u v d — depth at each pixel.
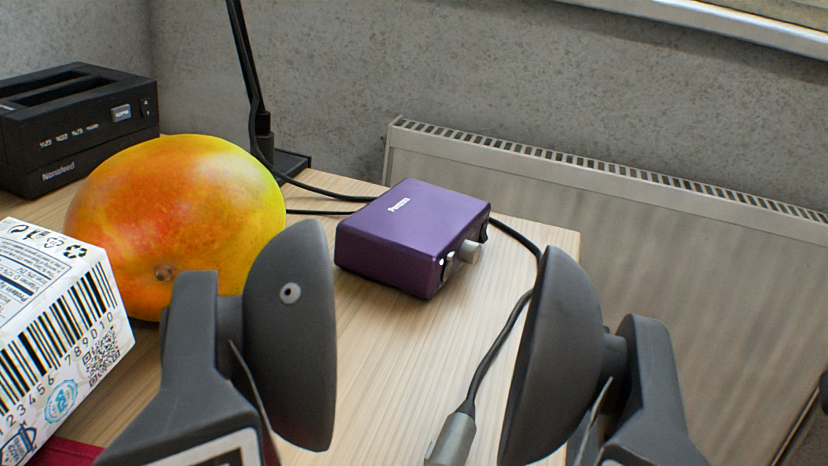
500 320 0.453
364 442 0.332
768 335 0.952
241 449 0.072
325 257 0.090
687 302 0.960
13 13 0.799
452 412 0.362
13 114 0.482
